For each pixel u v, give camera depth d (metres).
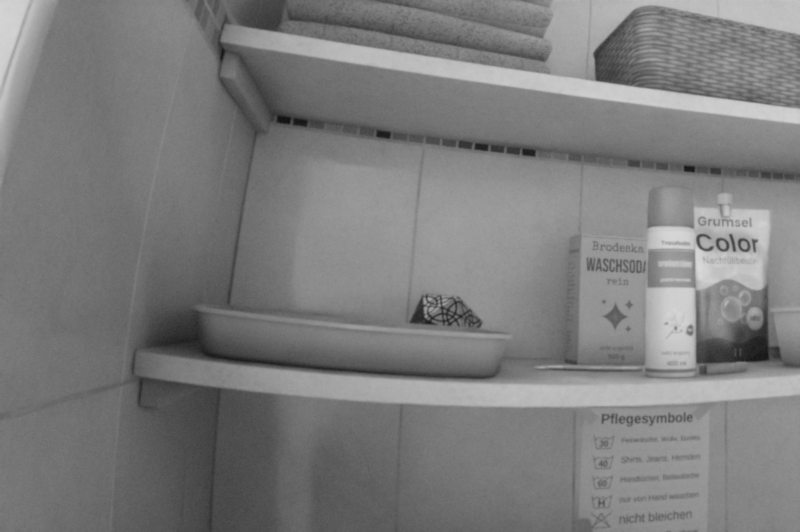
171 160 0.541
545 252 1.000
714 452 0.974
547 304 0.971
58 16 0.313
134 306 0.460
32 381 0.289
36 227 0.302
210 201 0.684
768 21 1.337
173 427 0.554
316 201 0.894
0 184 0.264
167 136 0.526
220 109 0.694
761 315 0.937
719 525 0.928
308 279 0.849
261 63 0.711
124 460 0.421
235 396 0.749
